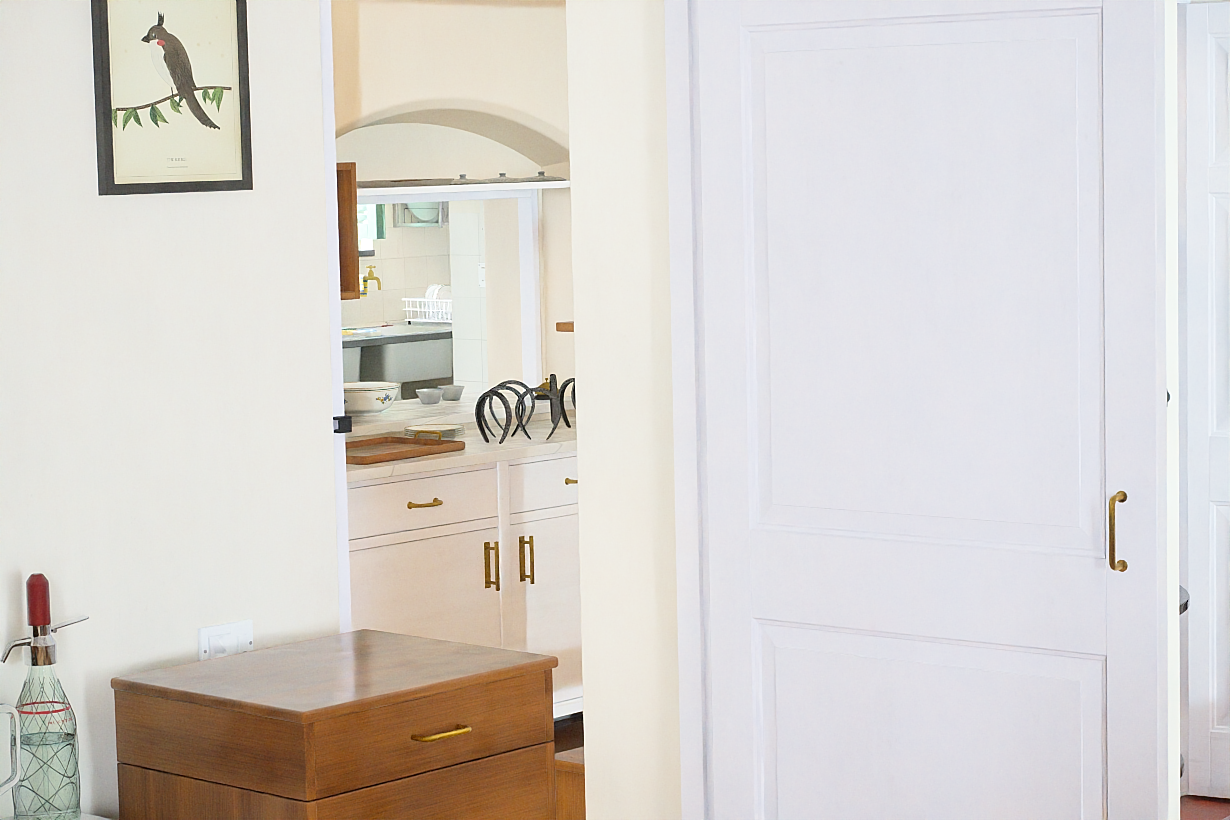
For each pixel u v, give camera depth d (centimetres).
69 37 420.1
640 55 552.1
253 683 408.4
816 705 526.7
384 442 791.8
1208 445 718.6
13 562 417.1
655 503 559.7
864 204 510.1
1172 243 532.1
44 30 416.7
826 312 517.3
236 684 407.9
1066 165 483.8
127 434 431.7
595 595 573.0
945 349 502.2
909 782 515.3
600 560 571.2
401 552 748.8
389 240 1358.4
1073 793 494.1
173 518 439.2
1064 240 485.4
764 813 537.7
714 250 531.6
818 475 521.7
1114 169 477.9
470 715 412.0
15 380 415.8
